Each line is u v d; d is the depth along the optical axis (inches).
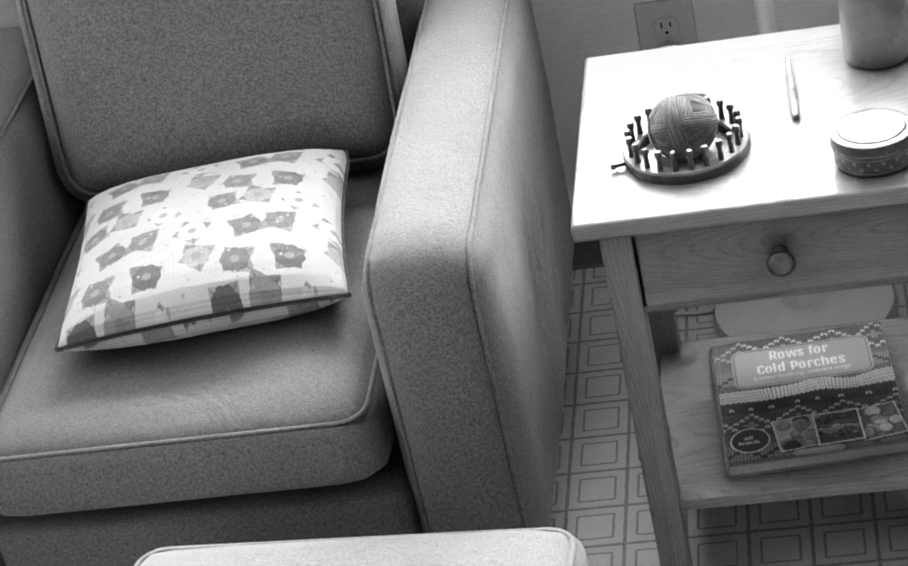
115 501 97.59
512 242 98.17
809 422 103.68
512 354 95.11
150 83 109.52
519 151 104.56
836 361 107.38
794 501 109.88
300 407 95.53
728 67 102.42
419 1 111.97
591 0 123.23
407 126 100.52
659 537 102.54
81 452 96.80
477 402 93.50
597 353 124.35
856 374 106.16
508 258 96.32
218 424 96.07
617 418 118.73
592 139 99.11
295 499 98.48
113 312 98.98
